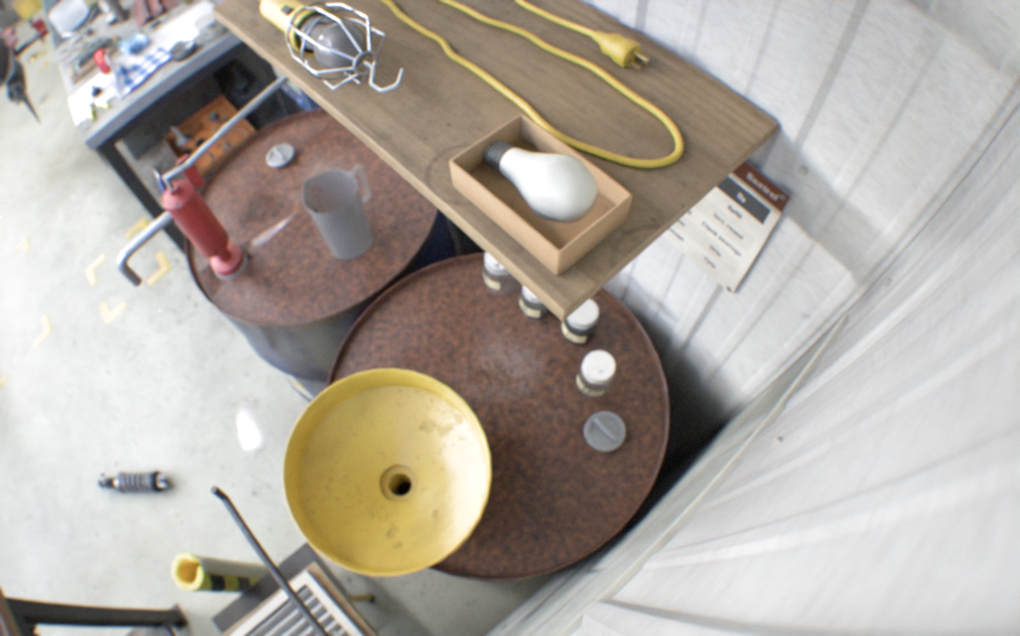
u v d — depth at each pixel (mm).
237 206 1188
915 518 122
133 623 1310
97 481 1795
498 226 479
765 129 520
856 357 391
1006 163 253
